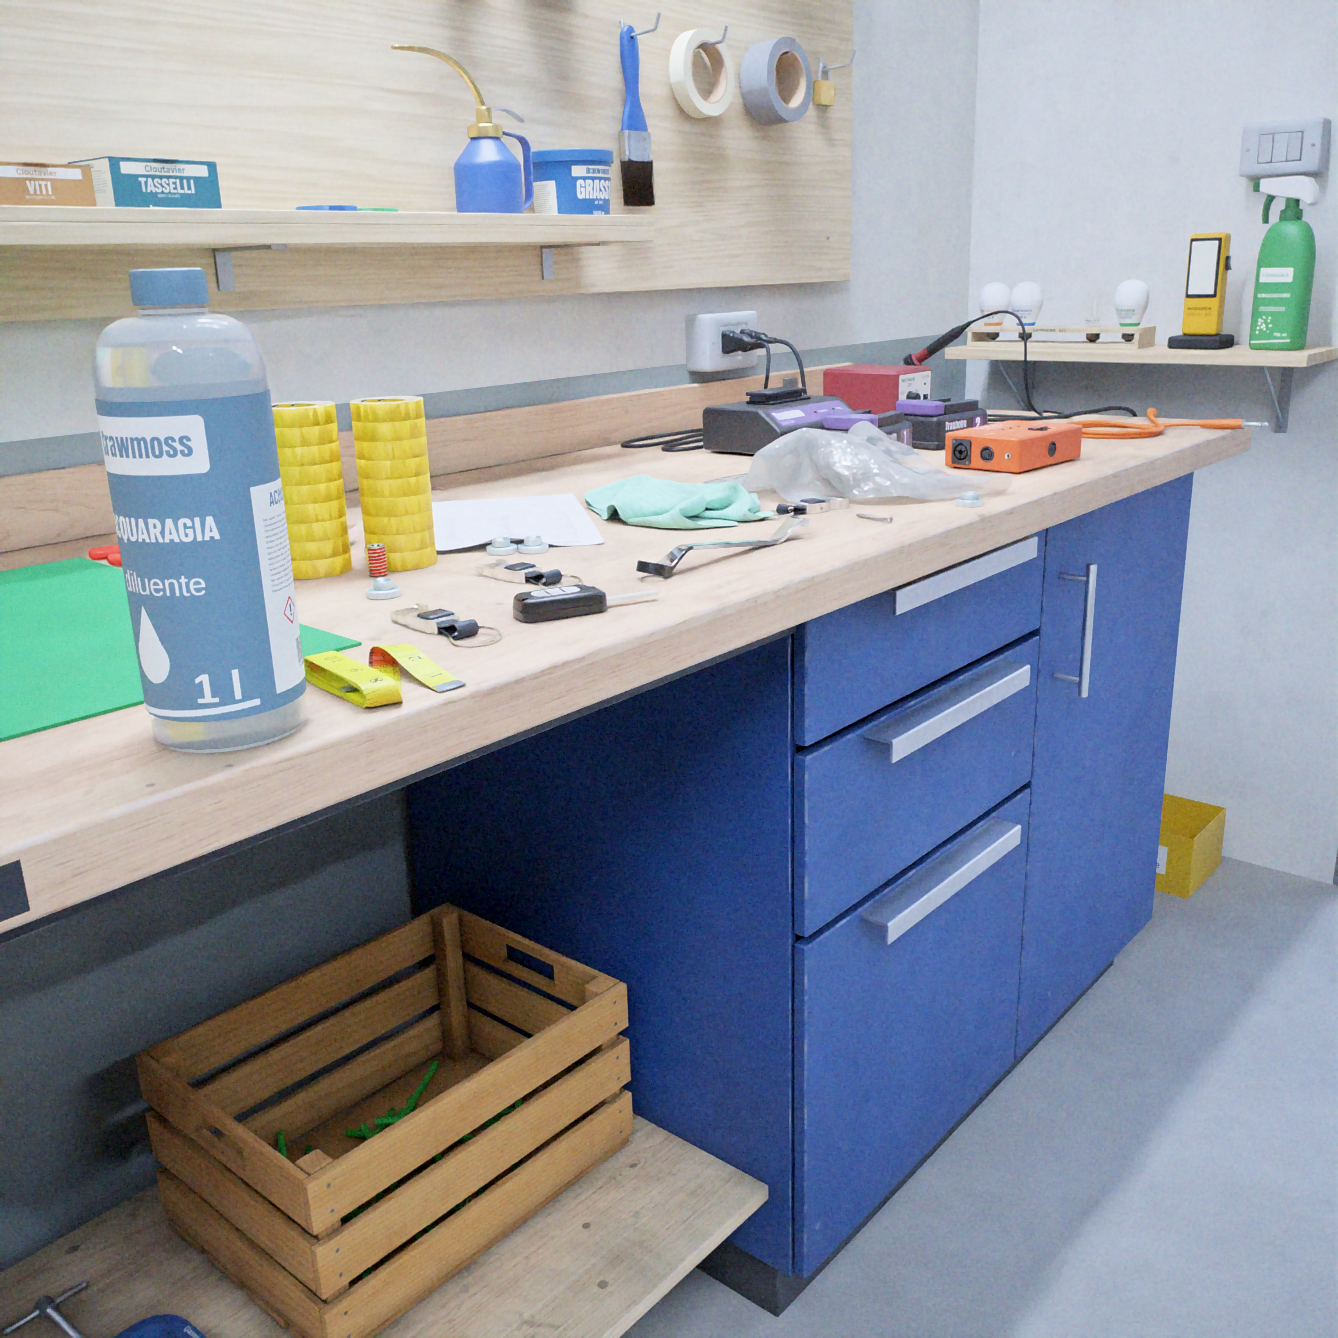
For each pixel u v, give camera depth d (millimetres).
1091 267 2367
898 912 1303
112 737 694
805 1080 1276
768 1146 1332
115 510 638
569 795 1404
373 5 1371
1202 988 2036
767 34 1878
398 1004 1497
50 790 623
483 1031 1542
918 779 1348
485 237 1372
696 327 1888
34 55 1123
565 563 1076
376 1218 1132
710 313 1912
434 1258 1198
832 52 2006
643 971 1395
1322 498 2205
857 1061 1354
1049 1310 1423
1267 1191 1592
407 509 1053
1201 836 2315
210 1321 1192
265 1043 1540
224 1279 1242
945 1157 1671
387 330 1498
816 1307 1437
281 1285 1153
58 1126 1352
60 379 1221
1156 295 2303
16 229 1011
